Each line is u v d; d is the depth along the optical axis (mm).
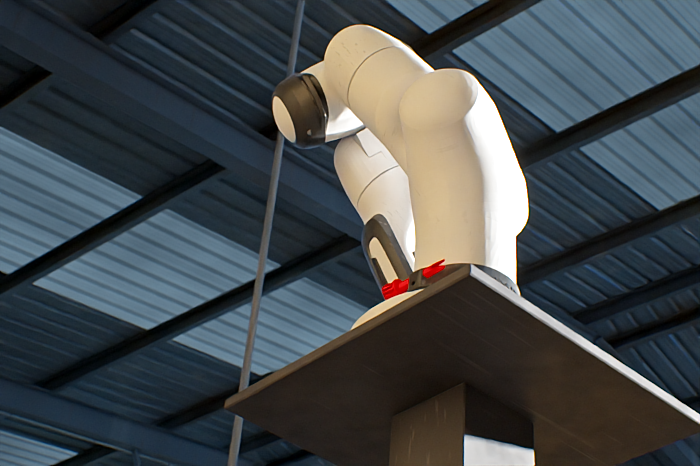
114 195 8342
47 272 8901
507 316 1072
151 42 6994
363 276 9512
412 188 1366
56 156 7954
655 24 7067
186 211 8559
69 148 7839
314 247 9129
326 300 9825
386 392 1185
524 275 9534
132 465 12835
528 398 1174
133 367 10730
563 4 6878
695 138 8088
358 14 6861
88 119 7580
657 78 7556
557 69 7425
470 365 1137
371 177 1669
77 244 8807
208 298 9752
